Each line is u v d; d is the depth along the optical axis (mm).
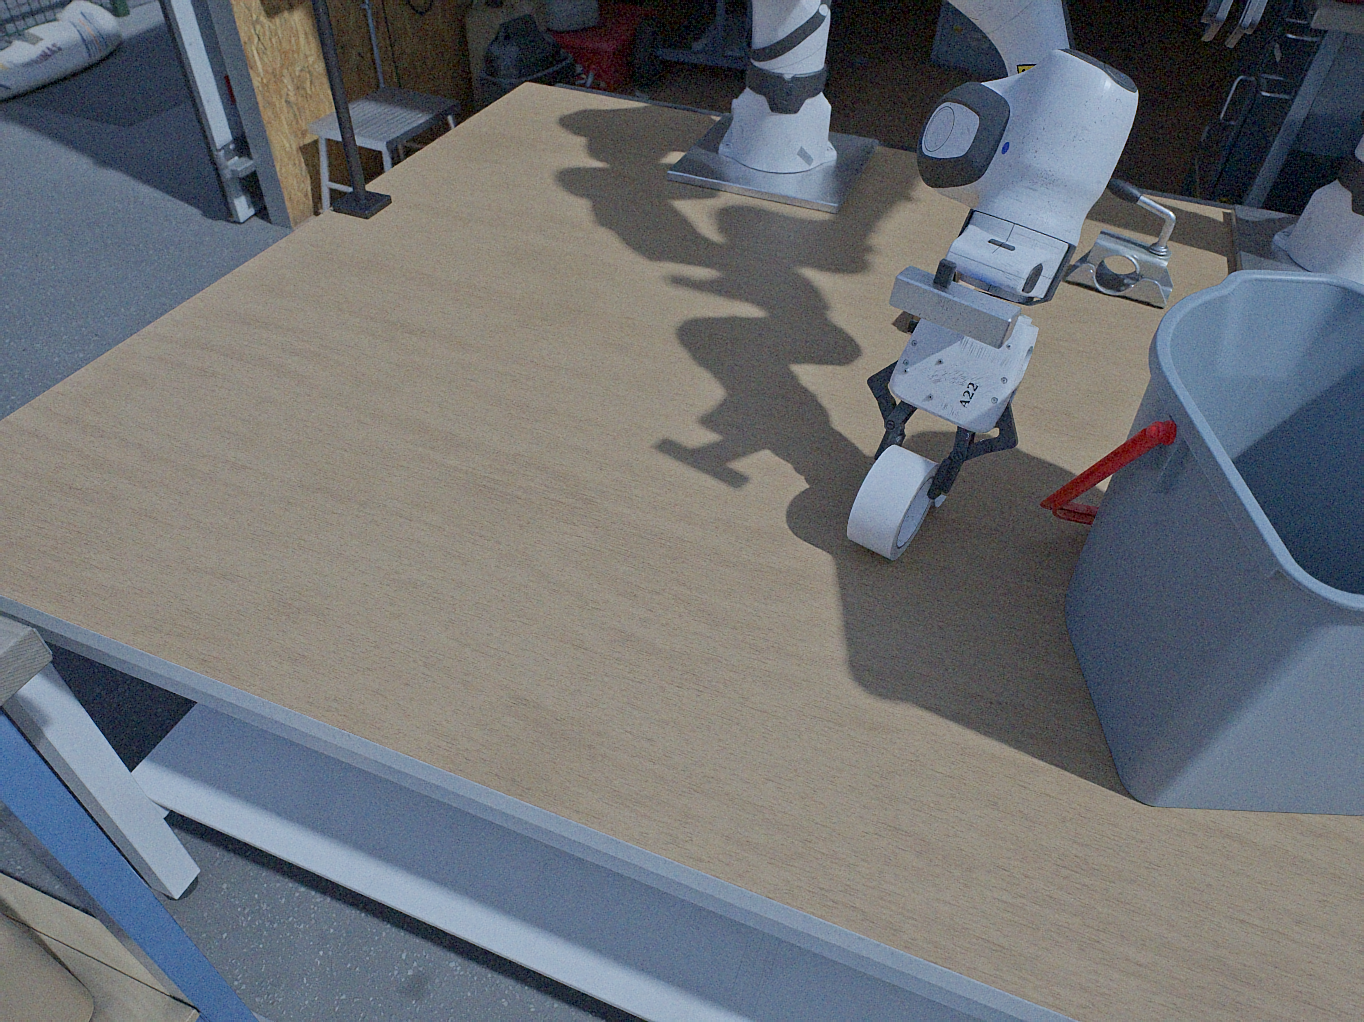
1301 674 528
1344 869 642
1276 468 805
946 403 792
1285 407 771
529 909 1127
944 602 810
